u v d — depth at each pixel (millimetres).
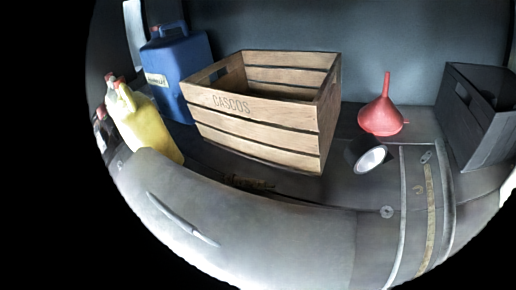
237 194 200
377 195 313
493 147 254
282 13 643
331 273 93
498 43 454
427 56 569
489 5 418
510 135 230
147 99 306
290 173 386
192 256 72
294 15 635
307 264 107
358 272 152
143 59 461
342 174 377
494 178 231
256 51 626
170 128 515
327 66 570
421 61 583
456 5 468
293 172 389
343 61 662
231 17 703
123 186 108
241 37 731
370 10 562
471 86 337
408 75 617
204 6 715
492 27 444
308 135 318
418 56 579
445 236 157
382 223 249
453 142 385
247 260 102
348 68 668
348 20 596
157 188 161
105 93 317
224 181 351
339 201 311
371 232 235
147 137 274
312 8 609
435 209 243
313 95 631
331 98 421
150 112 292
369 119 514
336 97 503
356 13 579
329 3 587
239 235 134
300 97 652
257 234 140
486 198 192
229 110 361
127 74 449
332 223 157
